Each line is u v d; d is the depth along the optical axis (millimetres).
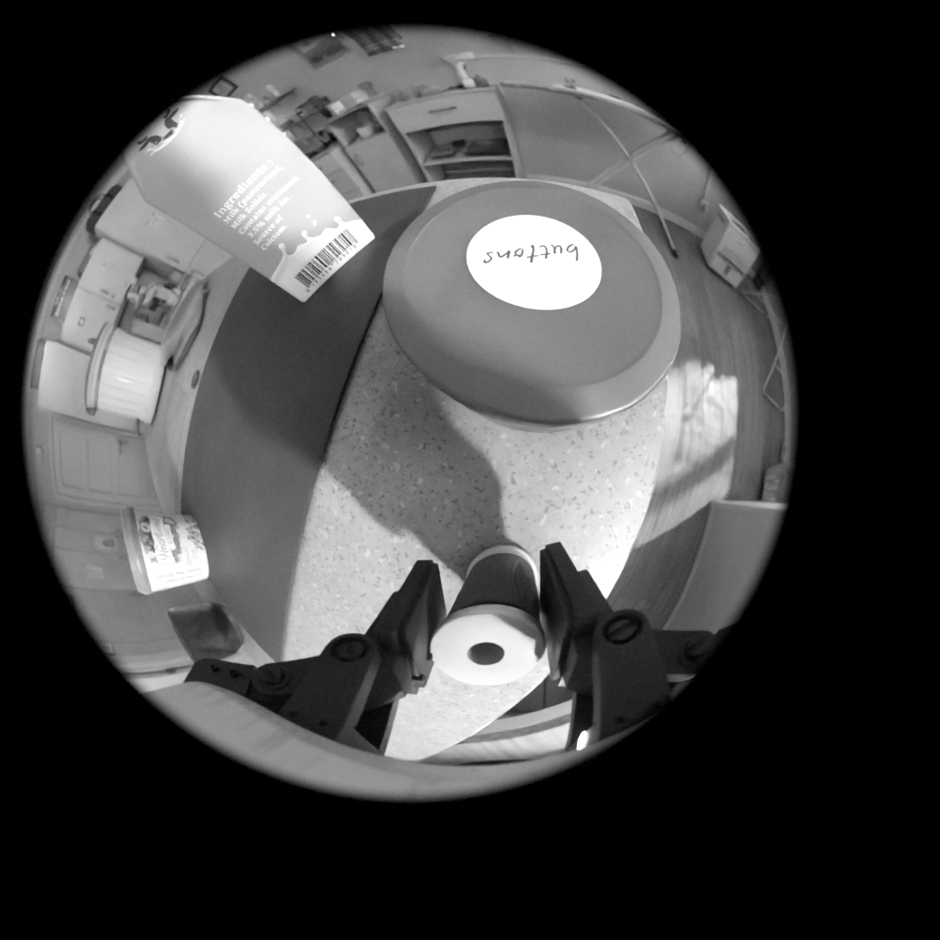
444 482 114
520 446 103
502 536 98
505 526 99
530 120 551
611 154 476
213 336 280
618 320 56
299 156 79
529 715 93
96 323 627
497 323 72
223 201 76
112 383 293
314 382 155
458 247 84
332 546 132
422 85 418
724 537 263
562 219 67
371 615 113
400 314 87
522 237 73
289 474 151
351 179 1148
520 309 70
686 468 563
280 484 153
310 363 161
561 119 430
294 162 81
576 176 835
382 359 141
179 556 161
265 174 78
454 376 74
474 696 75
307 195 106
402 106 541
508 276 73
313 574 134
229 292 295
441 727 69
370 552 122
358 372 146
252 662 153
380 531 122
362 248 167
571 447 93
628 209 85
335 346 154
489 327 73
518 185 77
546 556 59
